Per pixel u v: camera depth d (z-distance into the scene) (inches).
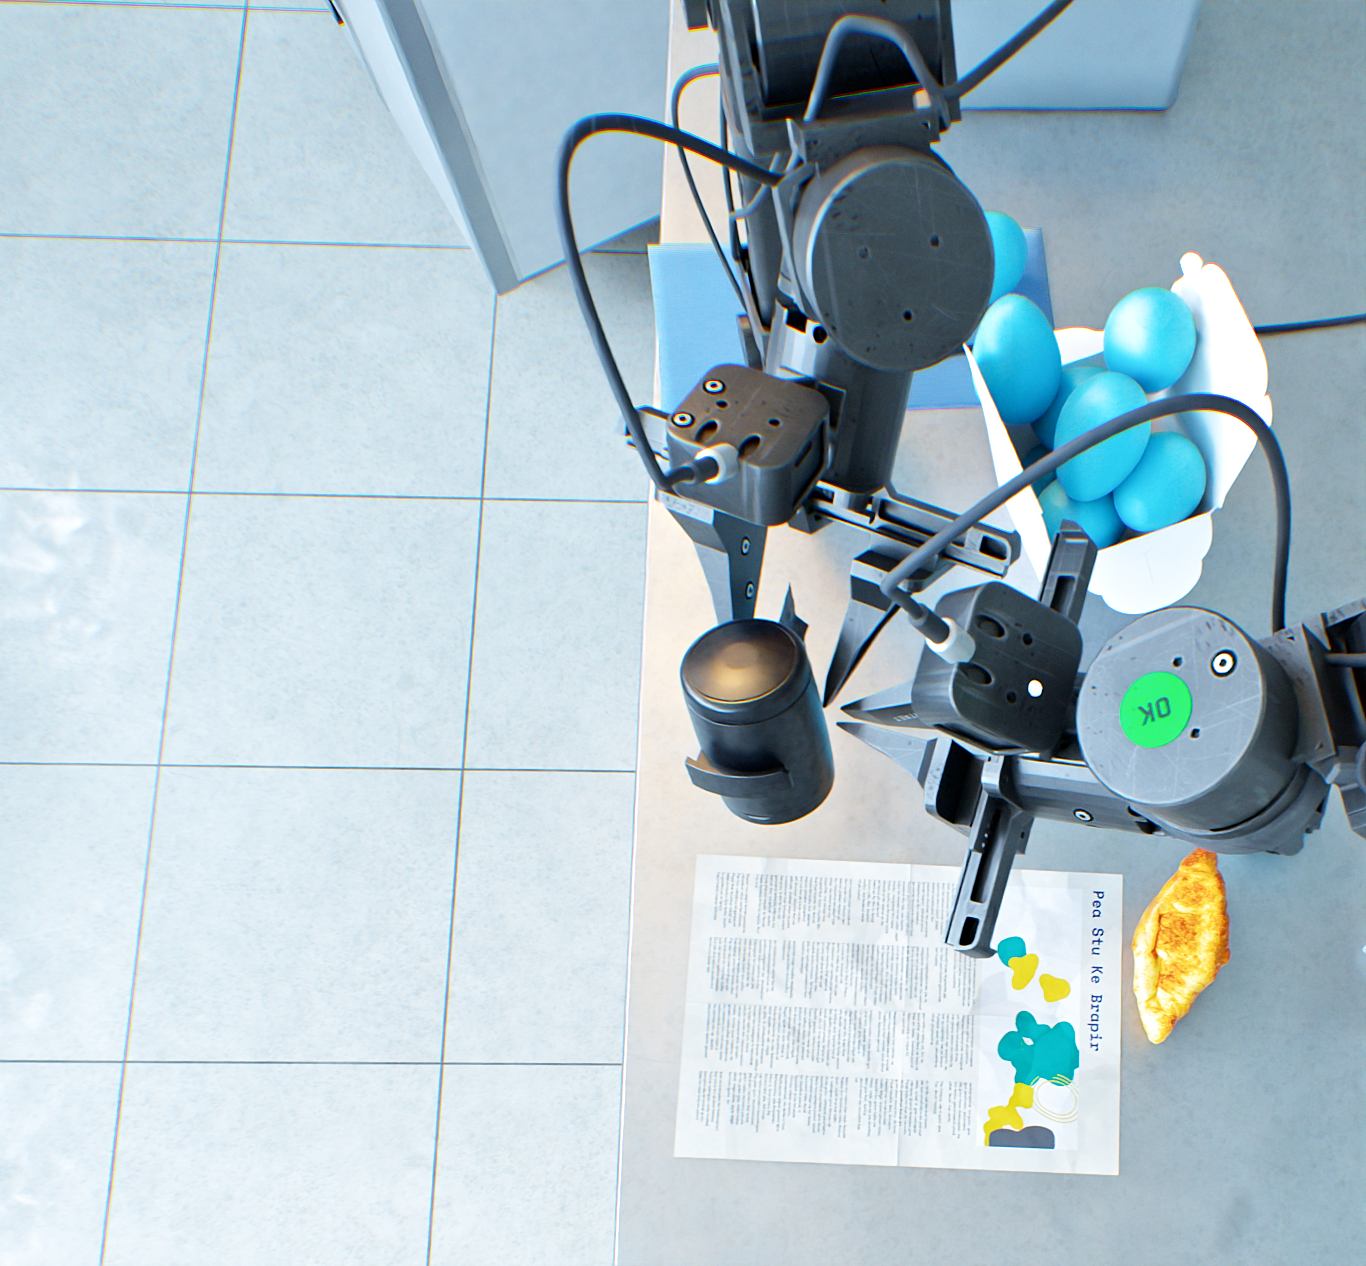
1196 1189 36.73
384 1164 69.31
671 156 42.19
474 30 59.03
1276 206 42.70
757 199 29.75
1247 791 16.91
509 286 72.23
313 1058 70.19
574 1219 69.15
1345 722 17.97
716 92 42.70
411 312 78.55
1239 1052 37.49
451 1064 70.40
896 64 18.47
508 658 74.75
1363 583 40.34
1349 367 41.70
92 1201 68.40
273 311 78.22
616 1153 69.86
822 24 17.78
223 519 75.66
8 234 78.50
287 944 71.26
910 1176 36.50
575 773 73.65
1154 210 42.50
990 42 40.41
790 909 37.74
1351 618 18.39
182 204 79.30
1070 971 37.71
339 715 73.76
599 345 16.30
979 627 17.59
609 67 64.03
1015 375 34.91
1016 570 39.99
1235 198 42.69
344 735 73.55
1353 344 41.86
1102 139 42.92
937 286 17.85
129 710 73.35
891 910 37.85
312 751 73.31
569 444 77.34
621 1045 70.93
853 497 21.18
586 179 68.88
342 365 77.74
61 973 70.52
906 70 18.62
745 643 22.76
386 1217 68.81
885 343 18.14
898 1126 36.71
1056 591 21.60
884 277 17.66
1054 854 38.37
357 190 79.93
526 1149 69.73
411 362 77.94
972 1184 36.52
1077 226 42.28
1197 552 36.76
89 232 78.72
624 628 75.35
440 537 75.96
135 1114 69.30
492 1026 70.86
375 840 72.51
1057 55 40.93
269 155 80.14
